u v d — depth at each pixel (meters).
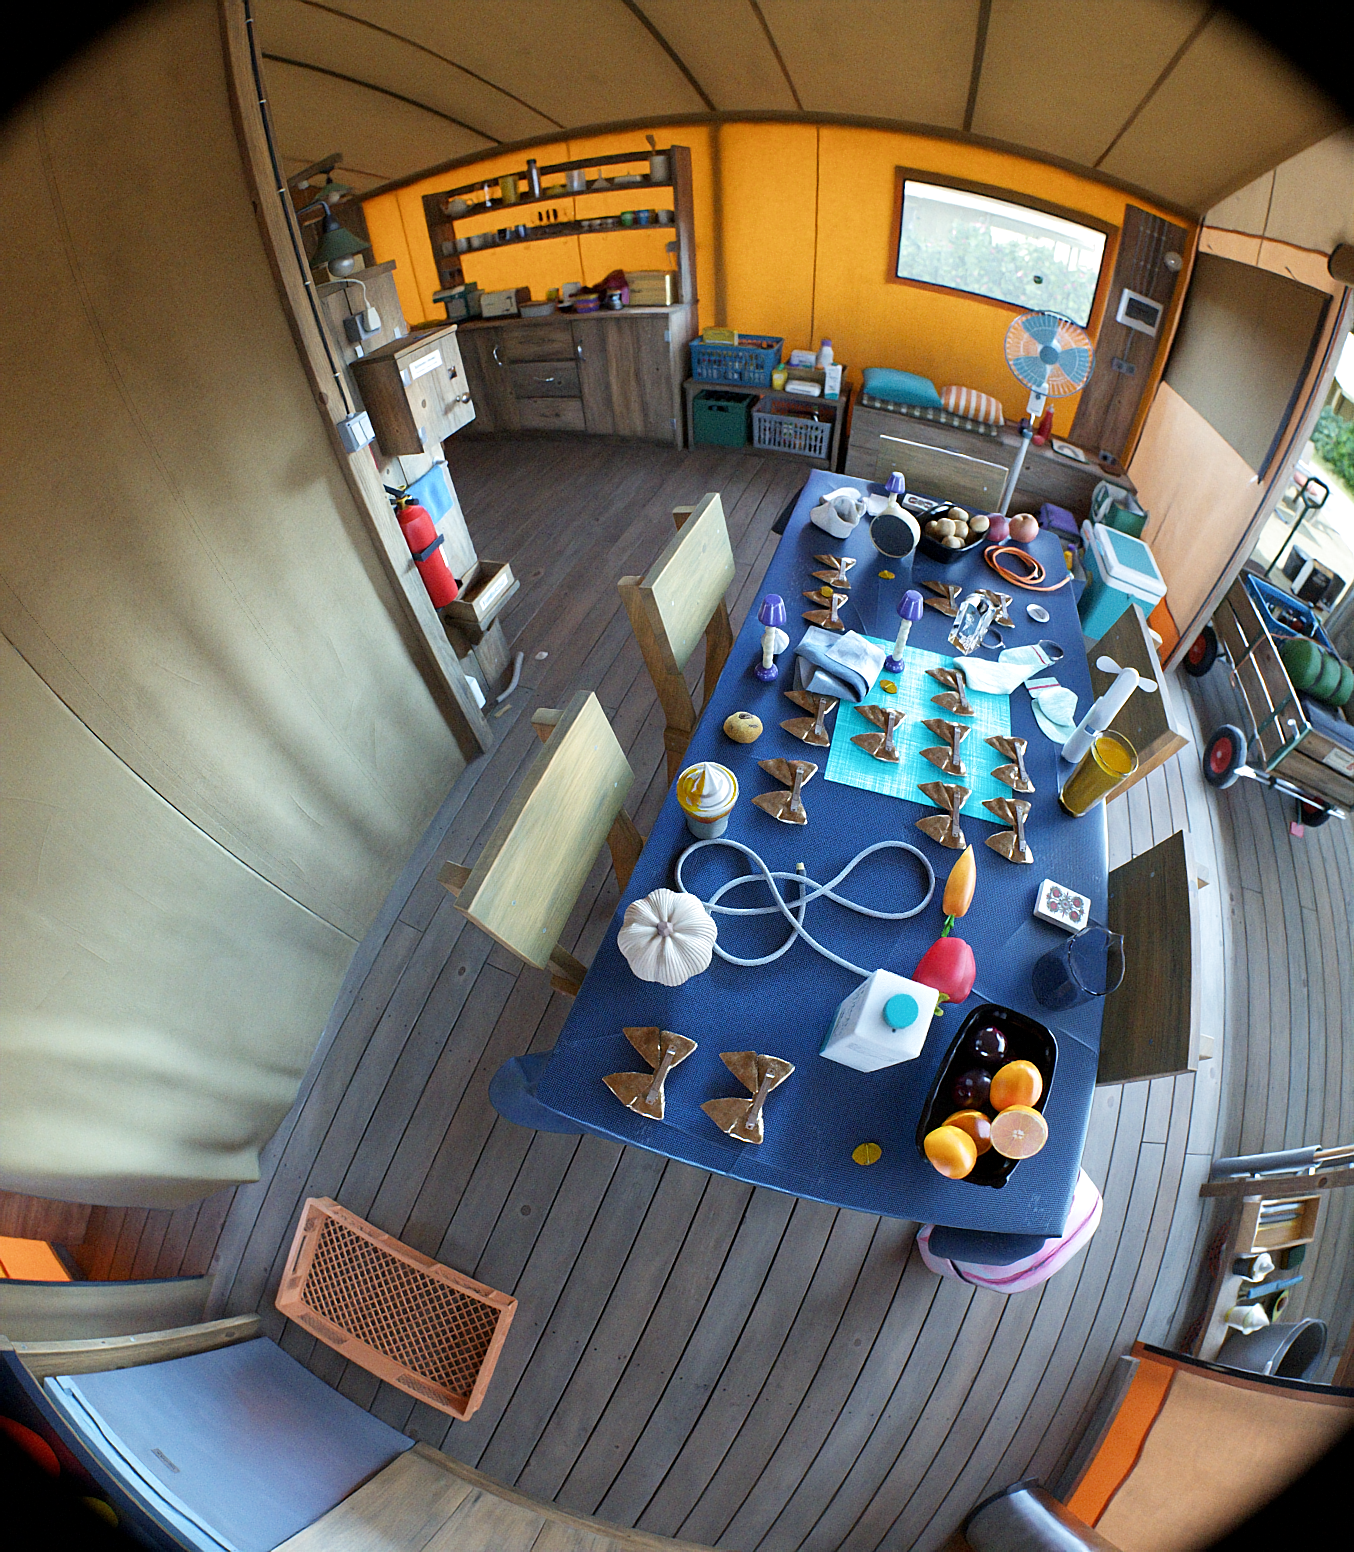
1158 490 2.024
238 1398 0.461
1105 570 1.872
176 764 0.829
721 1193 1.132
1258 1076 1.024
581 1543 0.414
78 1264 0.696
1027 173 1.344
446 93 1.237
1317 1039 1.011
